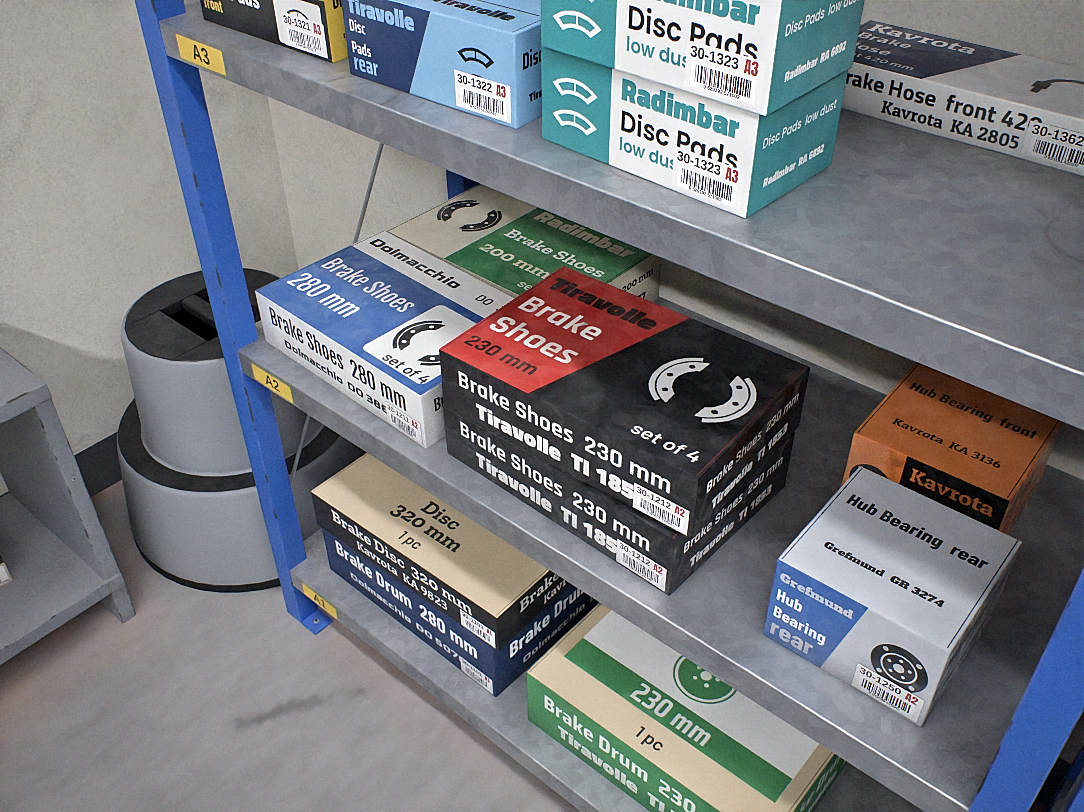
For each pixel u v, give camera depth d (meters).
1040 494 1.057
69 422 1.713
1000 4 0.910
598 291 1.086
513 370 0.978
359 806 1.351
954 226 0.684
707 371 0.975
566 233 1.333
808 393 1.190
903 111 0.802
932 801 0.810
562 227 1.345
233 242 1.192
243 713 1.463
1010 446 0.965
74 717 1.459
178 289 1.595
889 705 0.854
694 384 0.960
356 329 1.165
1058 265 0.645
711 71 0.651
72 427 1.721
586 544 1.006
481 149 0.790
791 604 0.873
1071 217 0.693
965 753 0.825
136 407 1.686
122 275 1.675
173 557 1.614
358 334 1.157
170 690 1.494
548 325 1.037
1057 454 1.087
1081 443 1.063
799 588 0.856
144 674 1.516
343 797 1.361
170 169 1.663
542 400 0.943
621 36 0.687
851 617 0.833
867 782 1.243
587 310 1.058
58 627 1.585
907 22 0.972
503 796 1.361
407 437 1.133
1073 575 0.971
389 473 1.434
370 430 1.143
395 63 0.857
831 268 0.643
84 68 1.488
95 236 1.610
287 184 1.841
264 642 1.560
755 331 1.282
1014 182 0.733
